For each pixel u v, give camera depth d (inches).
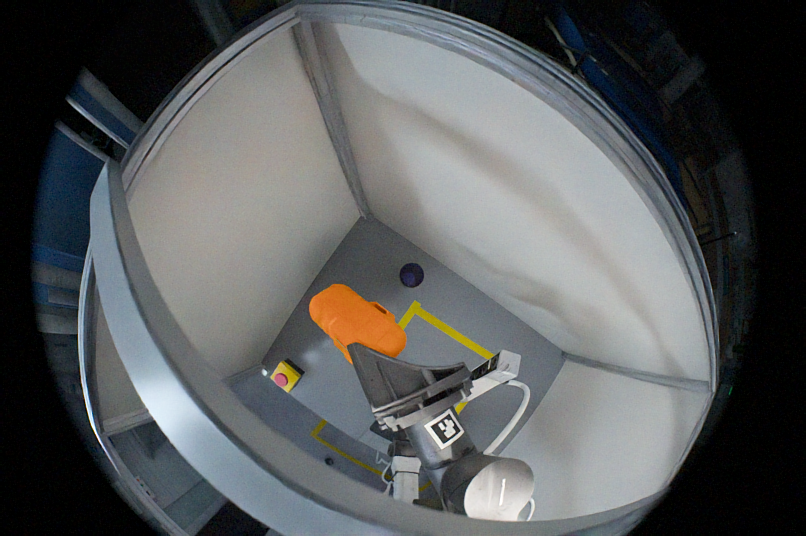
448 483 4.54
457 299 24.86
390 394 7.52
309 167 12.69
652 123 23.12
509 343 23.87
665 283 4.50
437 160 9.97
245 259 12.00
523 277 14.59
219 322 12.12
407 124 8.83
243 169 8.24
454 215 13.81
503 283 18.30
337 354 23.67
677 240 2.87
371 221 26.05
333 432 48.91
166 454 18.24
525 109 4.86
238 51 3.85
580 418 14.48
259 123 7.40
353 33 5.24
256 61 5.07
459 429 6.73
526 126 5.35
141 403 5.42
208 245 8.56
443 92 6.17
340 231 23.89
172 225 6.00
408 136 9.59
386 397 7.52
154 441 15.41
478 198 10.56
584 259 8.20
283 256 16.17
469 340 24.00
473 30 3.19
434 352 23.79
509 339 23.96
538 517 7.82
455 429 6.67
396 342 9.59
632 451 5.73
